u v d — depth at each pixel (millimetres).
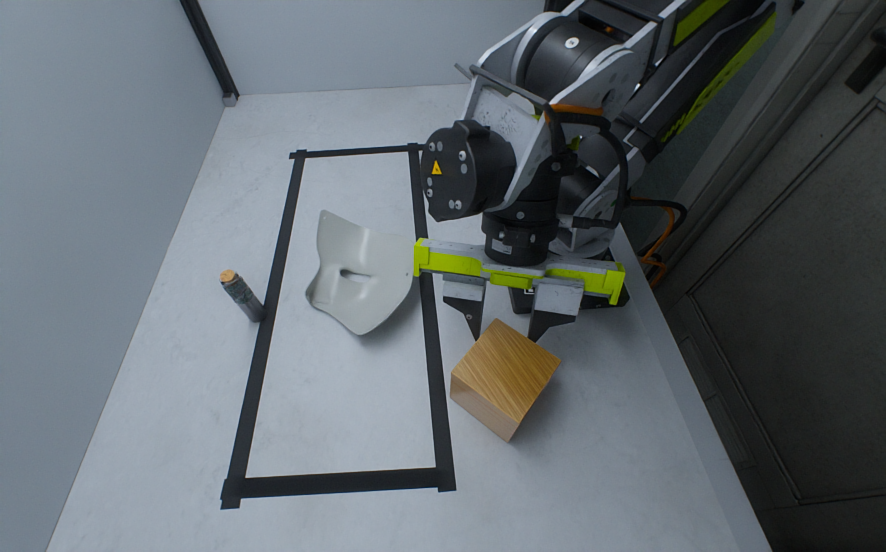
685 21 244
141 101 514
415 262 371
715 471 382
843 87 764
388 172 633
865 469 790
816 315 864
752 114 869
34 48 371
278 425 409
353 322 464
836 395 835
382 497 371
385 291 492
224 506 368
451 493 372
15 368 335
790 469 957
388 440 400
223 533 356
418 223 568
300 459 390
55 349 372
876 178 733
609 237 440
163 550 349
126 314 463
